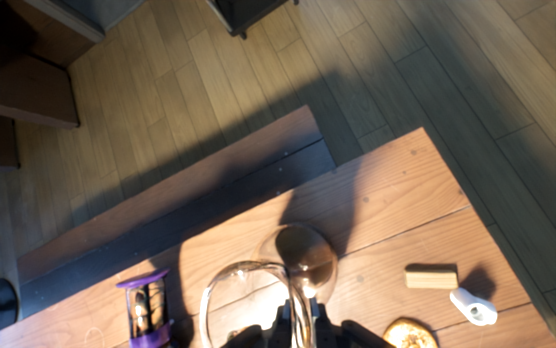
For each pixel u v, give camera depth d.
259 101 1.342
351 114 1.179
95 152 1.680
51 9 1.501
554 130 0.936
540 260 0.899
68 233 1.029
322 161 0.740
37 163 1.855
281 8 1.375
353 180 0.417
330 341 0.125
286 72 1.315
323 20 1.288
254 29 1.413
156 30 1.652
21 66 1.543
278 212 0.450
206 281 0.477
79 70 1.845
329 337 0.129
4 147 1.851
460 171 1.012
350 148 1.160
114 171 1.603
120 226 0.948
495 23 1.043
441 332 0.353
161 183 0.914
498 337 0.333
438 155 0.383
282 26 1.359
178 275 0.497
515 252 0.924
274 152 0.791
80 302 0.568
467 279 0.352
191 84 1.501
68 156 1.759
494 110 1.003
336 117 1.200
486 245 0.350
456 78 1.061
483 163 0.991
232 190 0.820
